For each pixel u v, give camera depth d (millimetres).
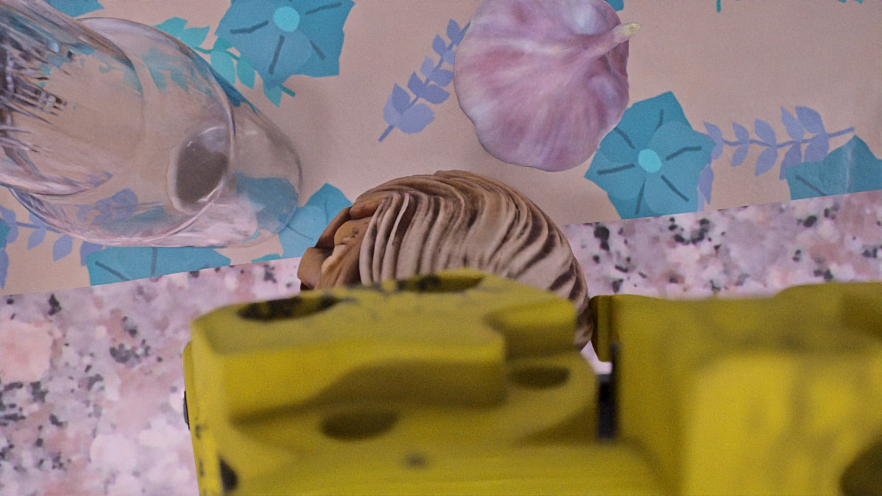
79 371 218
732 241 225
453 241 89
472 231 91
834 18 225
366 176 220
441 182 112
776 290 226
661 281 224
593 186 223
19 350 218
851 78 226
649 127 223
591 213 223
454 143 221
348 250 101
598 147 222
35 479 218
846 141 226
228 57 219
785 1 225
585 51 170
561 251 98
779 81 225
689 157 224
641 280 224
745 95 224
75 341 218
